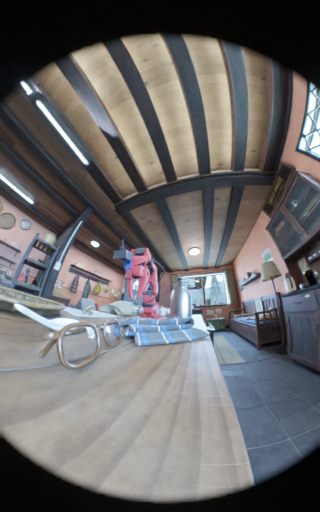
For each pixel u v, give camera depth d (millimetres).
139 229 2140
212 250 2931
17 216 946
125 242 2583
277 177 701
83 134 542
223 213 1673
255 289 2045
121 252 246
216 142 766
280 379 317
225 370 750
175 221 1995
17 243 1053
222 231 2140
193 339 157
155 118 468
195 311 3578
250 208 1428
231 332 2302
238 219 1736
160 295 4346
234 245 2589
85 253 3172
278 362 531
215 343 1675
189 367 71
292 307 601
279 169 600
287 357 524
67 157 635
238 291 3199
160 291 4424
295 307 560
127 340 142
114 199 1490
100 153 882
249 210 1474
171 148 934
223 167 1091
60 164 676
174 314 425
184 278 4468
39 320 66
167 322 208
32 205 1051
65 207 1339
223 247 2623
